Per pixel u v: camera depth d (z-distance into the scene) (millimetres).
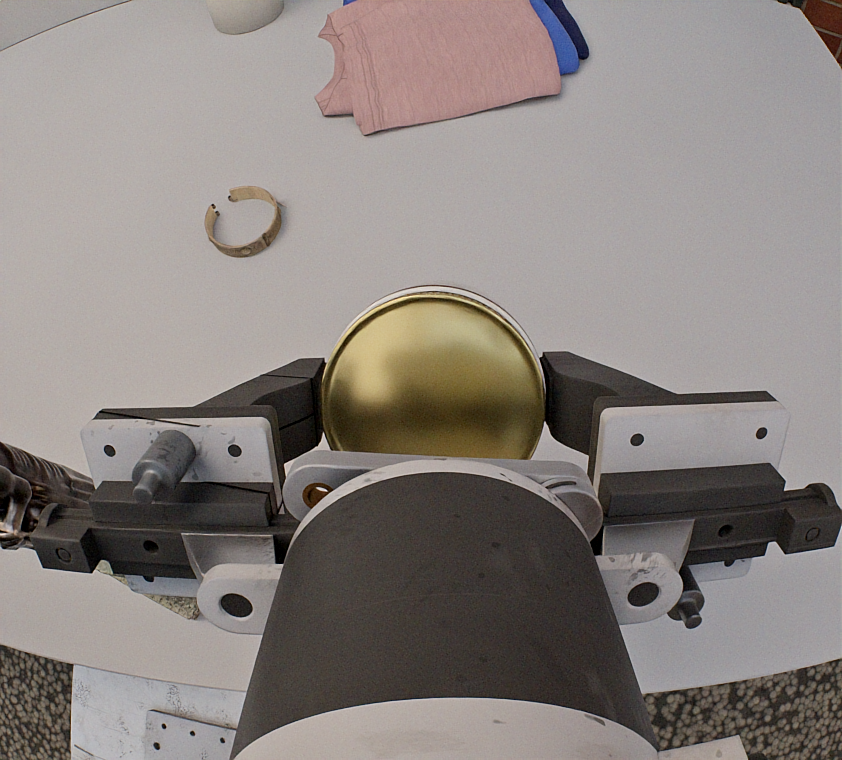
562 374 170
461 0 543
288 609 76
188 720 558
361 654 61
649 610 104
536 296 442
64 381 437
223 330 445
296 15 598
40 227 503
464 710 52
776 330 423
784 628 341
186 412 125
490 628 63
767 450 122
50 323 459
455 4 541
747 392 127
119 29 631
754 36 566
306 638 67
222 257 471
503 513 84
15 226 508
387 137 511
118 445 120
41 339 454
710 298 435
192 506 116
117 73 588
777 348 417
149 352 442
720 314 430
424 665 58
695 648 342
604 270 448
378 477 94
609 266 449
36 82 609
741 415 119
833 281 437
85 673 586
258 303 452
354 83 514
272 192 494
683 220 464
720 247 453
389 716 52
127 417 123
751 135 500
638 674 339
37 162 542
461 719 51
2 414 429
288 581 84
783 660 333
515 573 72
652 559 102
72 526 116
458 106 510
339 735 51
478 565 72
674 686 334
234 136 525
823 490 117
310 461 103
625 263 450
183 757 542
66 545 112
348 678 58
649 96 521
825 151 494
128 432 119
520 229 466
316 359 191
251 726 60
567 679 59
